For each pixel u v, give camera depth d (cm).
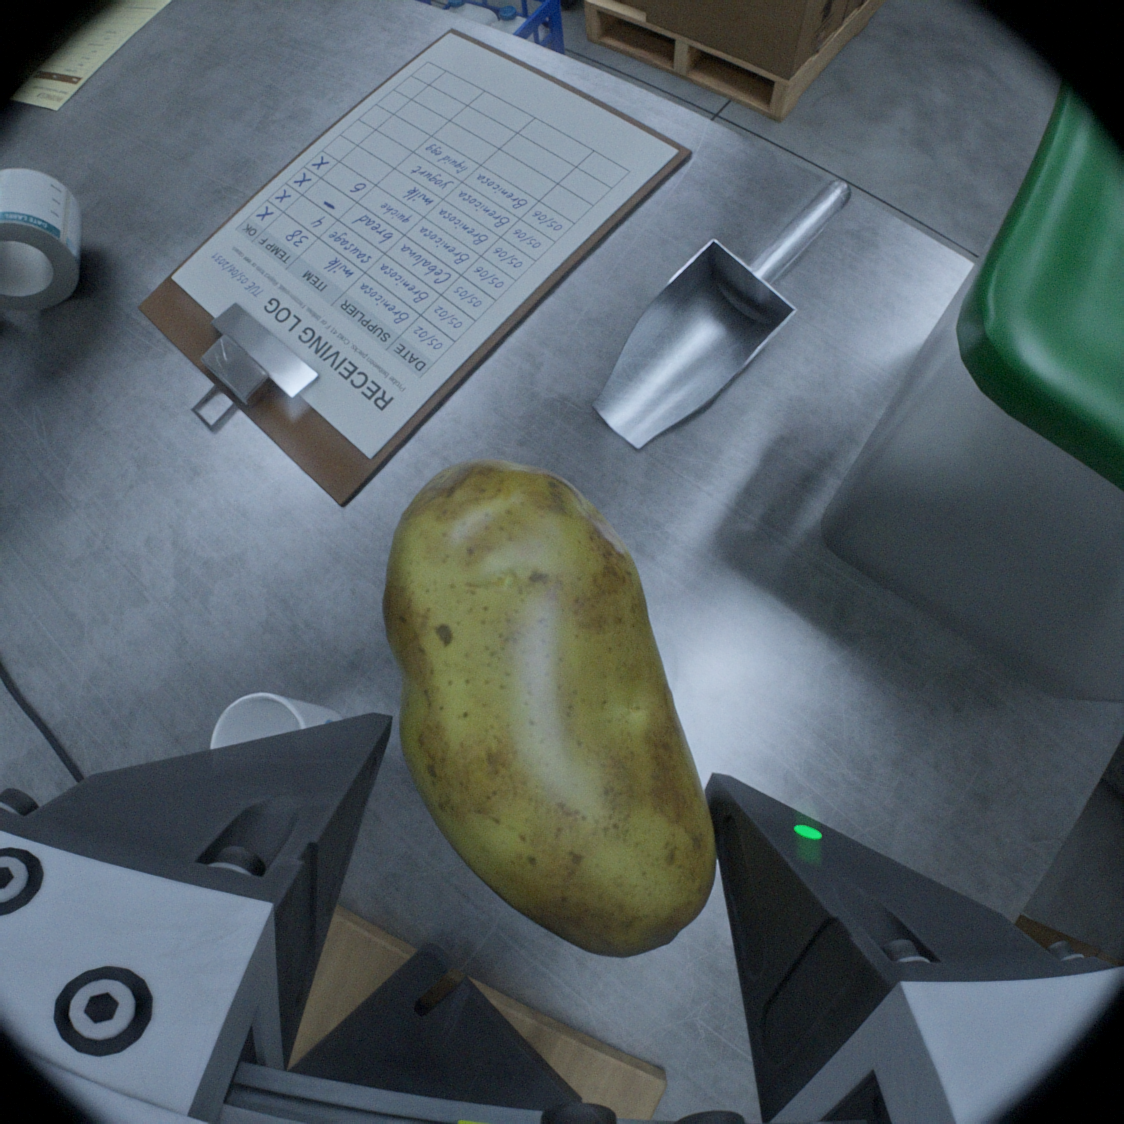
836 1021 6.9
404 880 30.2
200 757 8.6
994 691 29.1
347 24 44.7
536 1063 25.7
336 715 31.6
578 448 34.3
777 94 137.3
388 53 43.2
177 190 42.3
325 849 7.8
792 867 8.9
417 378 35.8
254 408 36.8
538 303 36.6
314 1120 5.2
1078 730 28.2
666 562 32.4
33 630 35.6
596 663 10.9
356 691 32.6
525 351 36.0
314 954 8.2
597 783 10.1
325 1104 5.4
